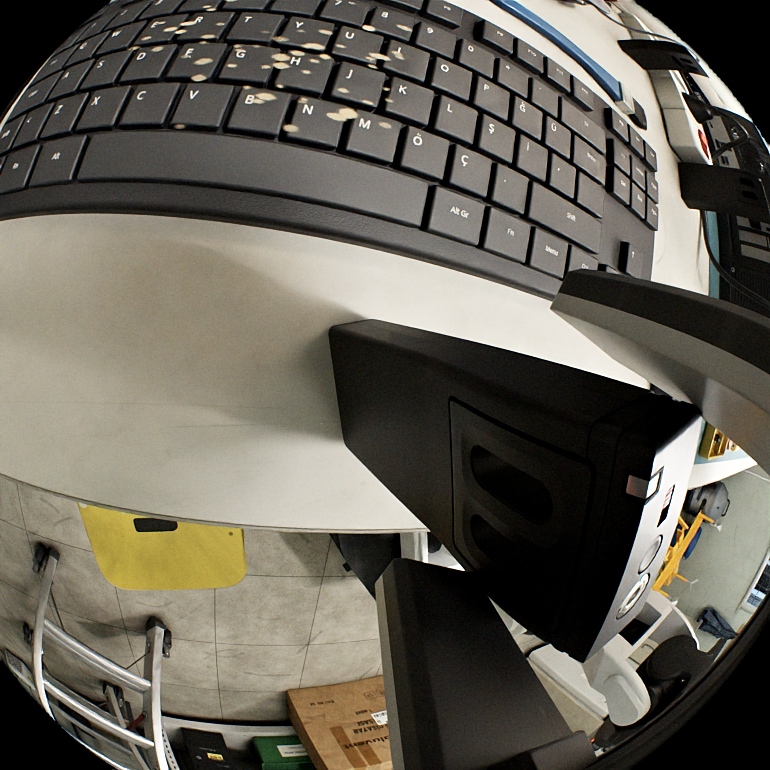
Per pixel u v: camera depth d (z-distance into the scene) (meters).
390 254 0.149
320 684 1.305
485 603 0.070
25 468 0.107
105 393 0.119
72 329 0.110
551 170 0.146
